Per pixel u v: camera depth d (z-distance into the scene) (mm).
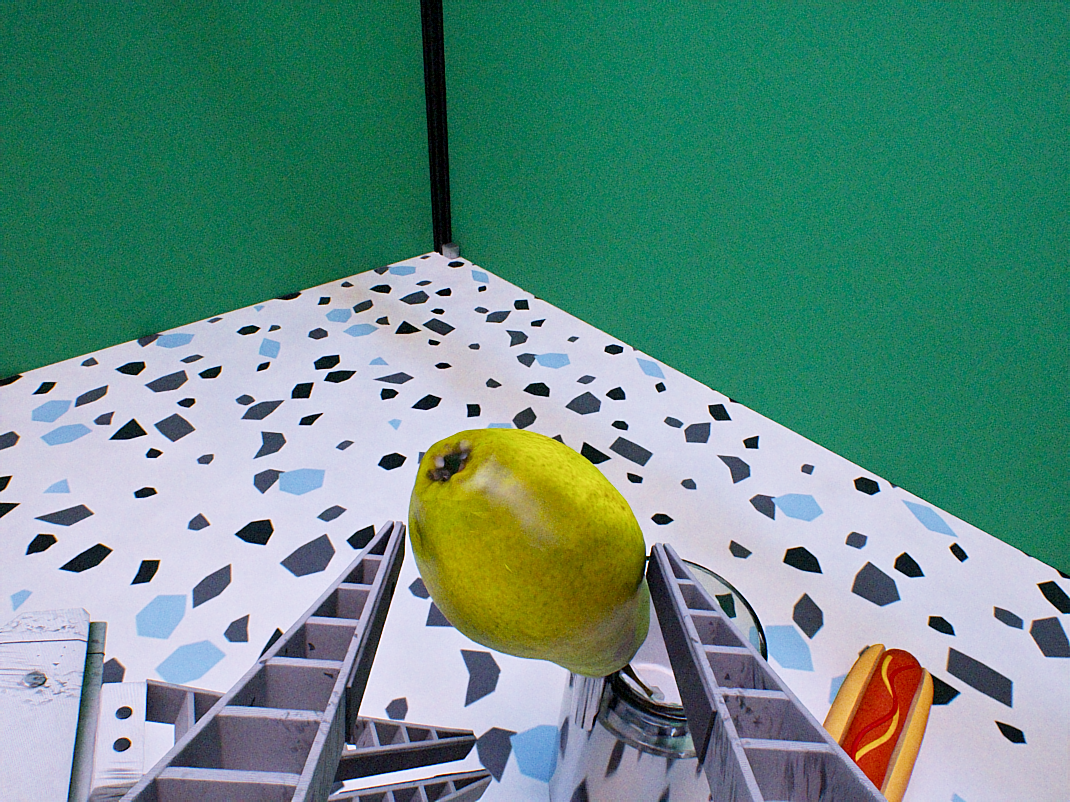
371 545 160
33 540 480
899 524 535
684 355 698
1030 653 440
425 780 229
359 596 144
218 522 503
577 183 716
